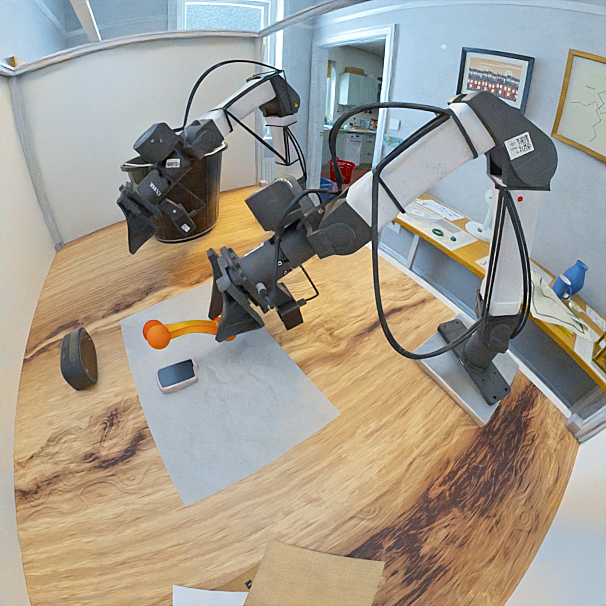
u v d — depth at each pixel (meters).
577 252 0.816
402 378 0.417
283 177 0.307
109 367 0.398
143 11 0.920
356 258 0.689
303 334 0.488
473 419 0.343
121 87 0.563
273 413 0.368
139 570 0.164
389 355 0.454
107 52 0.443
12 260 0.402
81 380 0.326
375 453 0.320
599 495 0.124
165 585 0.157
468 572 0.161
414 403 0.379
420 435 0.336
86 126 0.576
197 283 0.589
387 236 2.151
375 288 0.244
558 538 0.134
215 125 0.412
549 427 0.303
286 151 0.598
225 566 0.193
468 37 0.761
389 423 0.355
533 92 0.667
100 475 0.252
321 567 0.194
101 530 0.190
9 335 0.338
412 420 0.357
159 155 0.366
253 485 0.284
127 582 0.145
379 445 0.329
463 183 1.345
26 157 0.470
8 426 0.239
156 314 0.508
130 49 0.483
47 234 0.654
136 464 0.280
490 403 0.342
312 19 1.564
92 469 0.255
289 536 0.232
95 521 0.197
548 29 0.379
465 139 0.189
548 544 0.141
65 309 0.500
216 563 0.195
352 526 0.241
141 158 0.663
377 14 1.099
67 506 0.197
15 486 0.181
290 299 0.418
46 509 0.179
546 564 0.113
